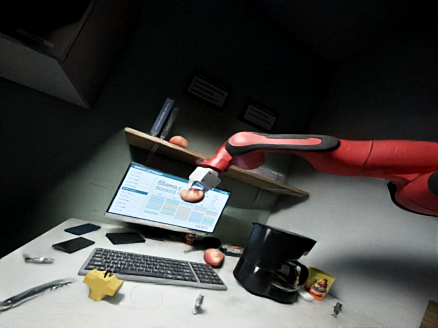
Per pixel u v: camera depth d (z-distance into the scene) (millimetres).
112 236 622
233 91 943
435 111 629
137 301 336
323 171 392
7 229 691
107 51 630
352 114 906
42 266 366
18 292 283
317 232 804
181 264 526
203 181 534
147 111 814
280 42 1007
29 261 371
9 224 691
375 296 562
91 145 755
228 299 431
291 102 1072
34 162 698
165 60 818
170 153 757
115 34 627
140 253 566
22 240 709
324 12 885
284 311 444
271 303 468
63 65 453
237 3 904
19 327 228
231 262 721
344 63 1105
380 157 308
